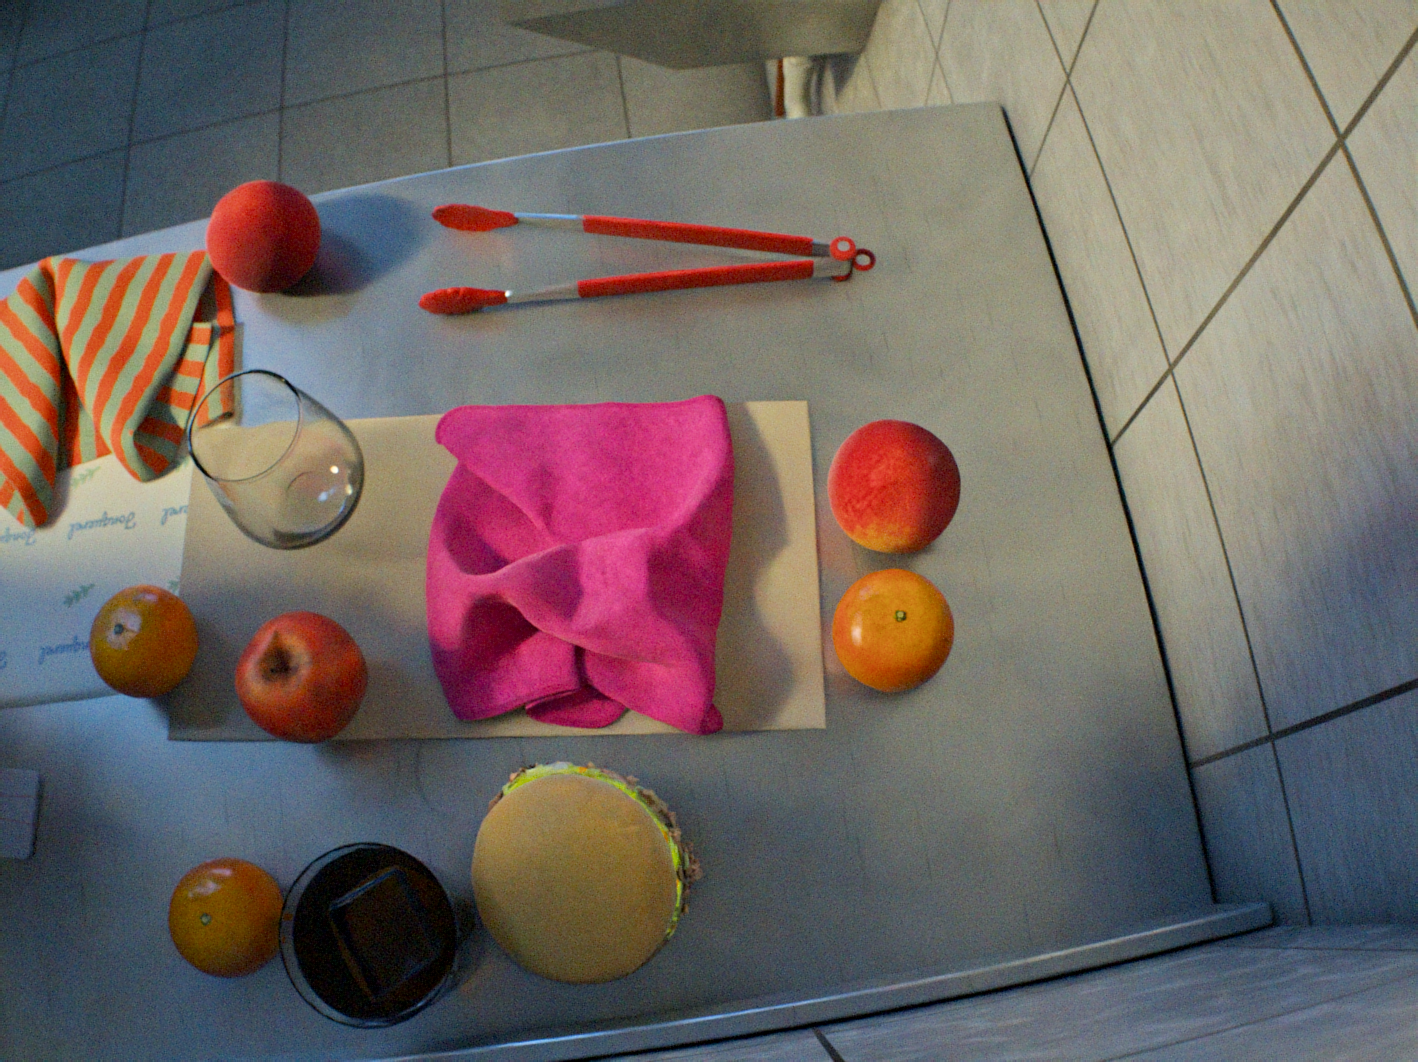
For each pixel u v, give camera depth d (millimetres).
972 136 728
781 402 673
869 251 684
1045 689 630
